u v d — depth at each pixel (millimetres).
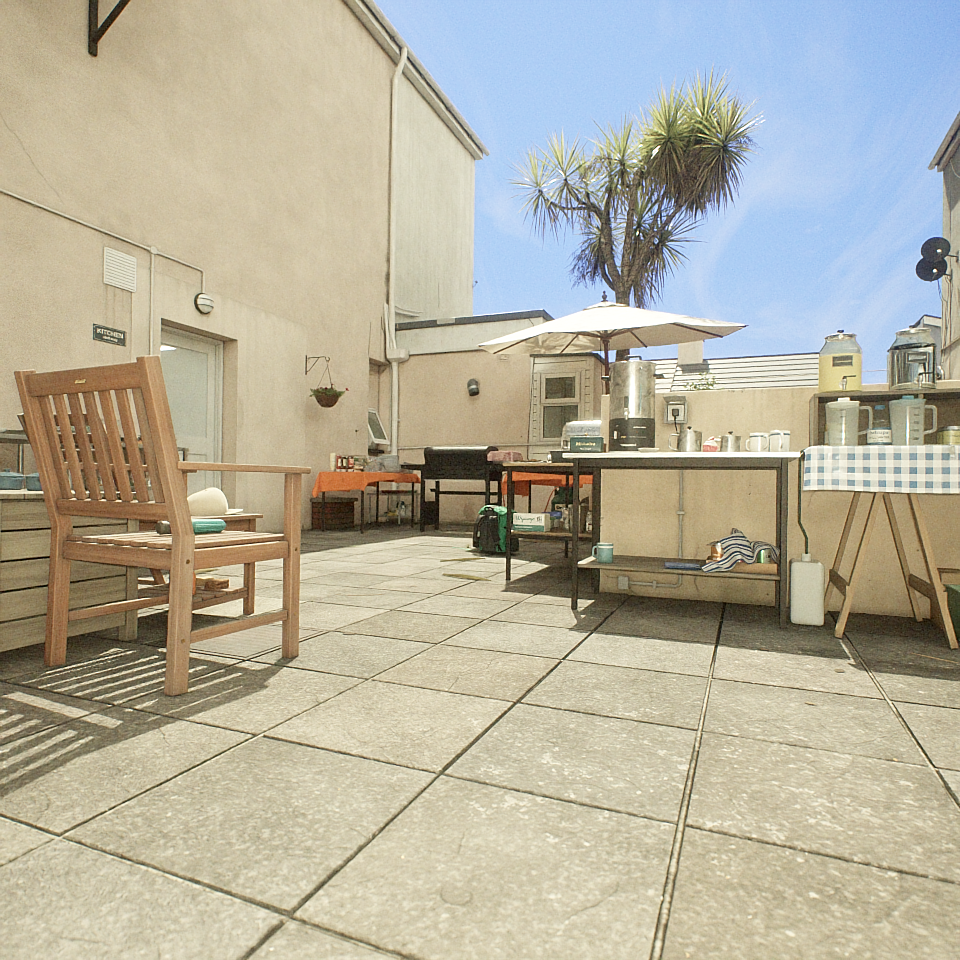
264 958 795
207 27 6254
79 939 821
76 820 1105
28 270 4730
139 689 1797
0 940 817
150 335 5683
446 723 1576
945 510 2953
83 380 1792
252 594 2840
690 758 1394
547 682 1916
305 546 5813
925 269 10085
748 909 898
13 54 4616
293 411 7501
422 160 10372
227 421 6720
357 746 1432
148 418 1694
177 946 811
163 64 5792
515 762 1362
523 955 805
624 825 1115
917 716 1675
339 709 1663
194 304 6144
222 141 6449
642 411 3202
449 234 11335
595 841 1063
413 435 9369
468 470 7487
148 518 1808
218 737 1470
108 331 5320
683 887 946
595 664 2115
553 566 4633
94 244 5204
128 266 5483
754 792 1243
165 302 5839
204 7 6217
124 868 972
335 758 1368
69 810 1138
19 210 4667
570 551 5703
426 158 10499
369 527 8337
